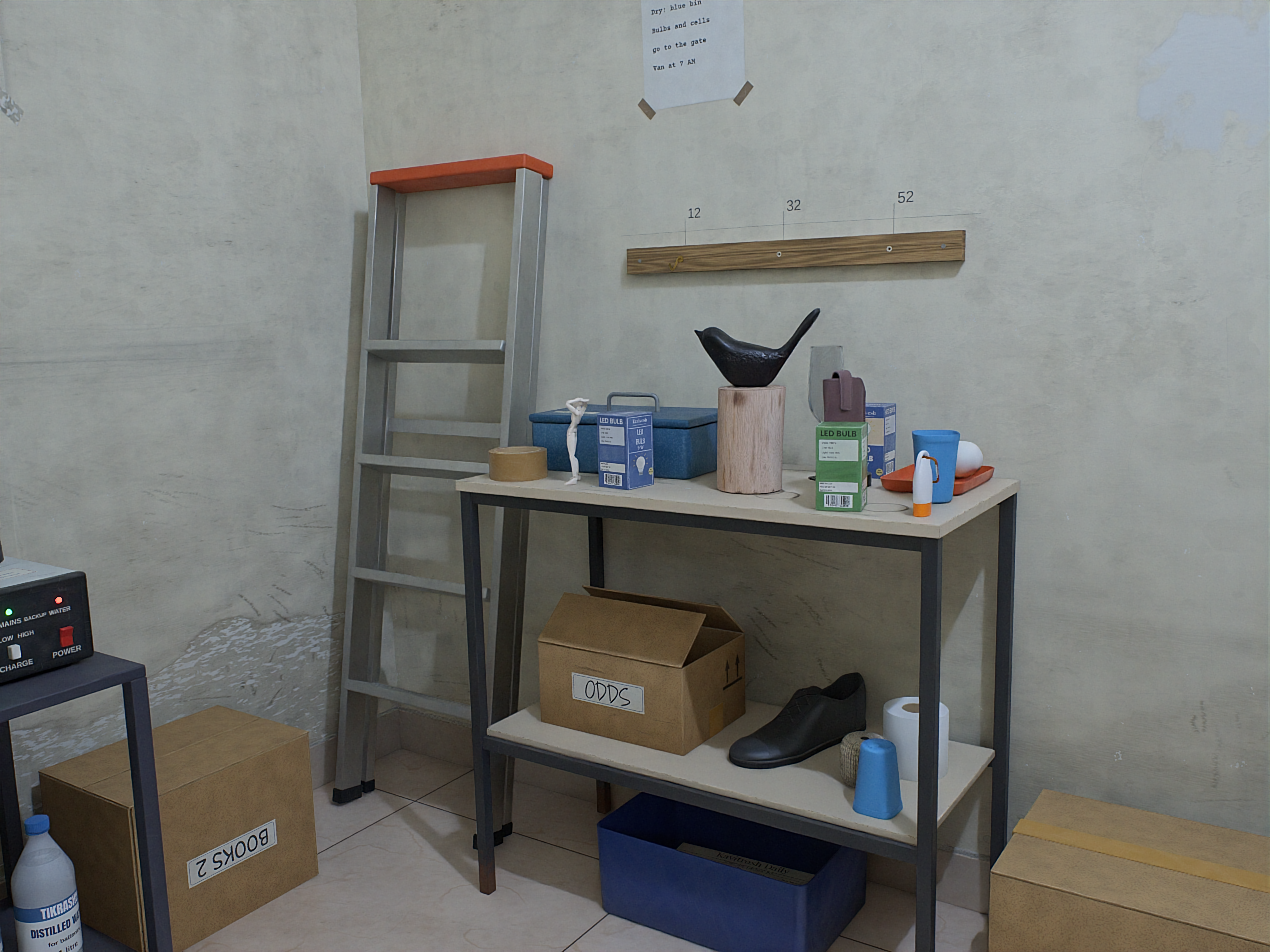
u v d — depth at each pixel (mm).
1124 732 1726
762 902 1729
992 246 1733
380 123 2417
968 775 1713
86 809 1811
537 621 2369
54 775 1865
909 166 1787
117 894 1795
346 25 2390
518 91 2199
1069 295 1680
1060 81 1644
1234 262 1553
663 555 2163
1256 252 1536
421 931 1878
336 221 2402
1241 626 1613
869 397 1881
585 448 1911
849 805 1622
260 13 2207
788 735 1783
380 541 2391
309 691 2424
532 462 1850
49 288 1890
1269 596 1587
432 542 2511
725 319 2013
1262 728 1617
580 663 1904
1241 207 1538
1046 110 1661
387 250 2357
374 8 2380
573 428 1810
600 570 2215
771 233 1939
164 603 2113
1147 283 1618
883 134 1804
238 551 2245
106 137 1957
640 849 1850
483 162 2153
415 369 2464
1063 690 1769
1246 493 1585
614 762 1800
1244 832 1610
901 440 1860
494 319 2316
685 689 1801
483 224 2297
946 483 1551
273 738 2002
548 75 2153
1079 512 1717
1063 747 1782
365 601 2369
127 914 1786
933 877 1506
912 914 1892
